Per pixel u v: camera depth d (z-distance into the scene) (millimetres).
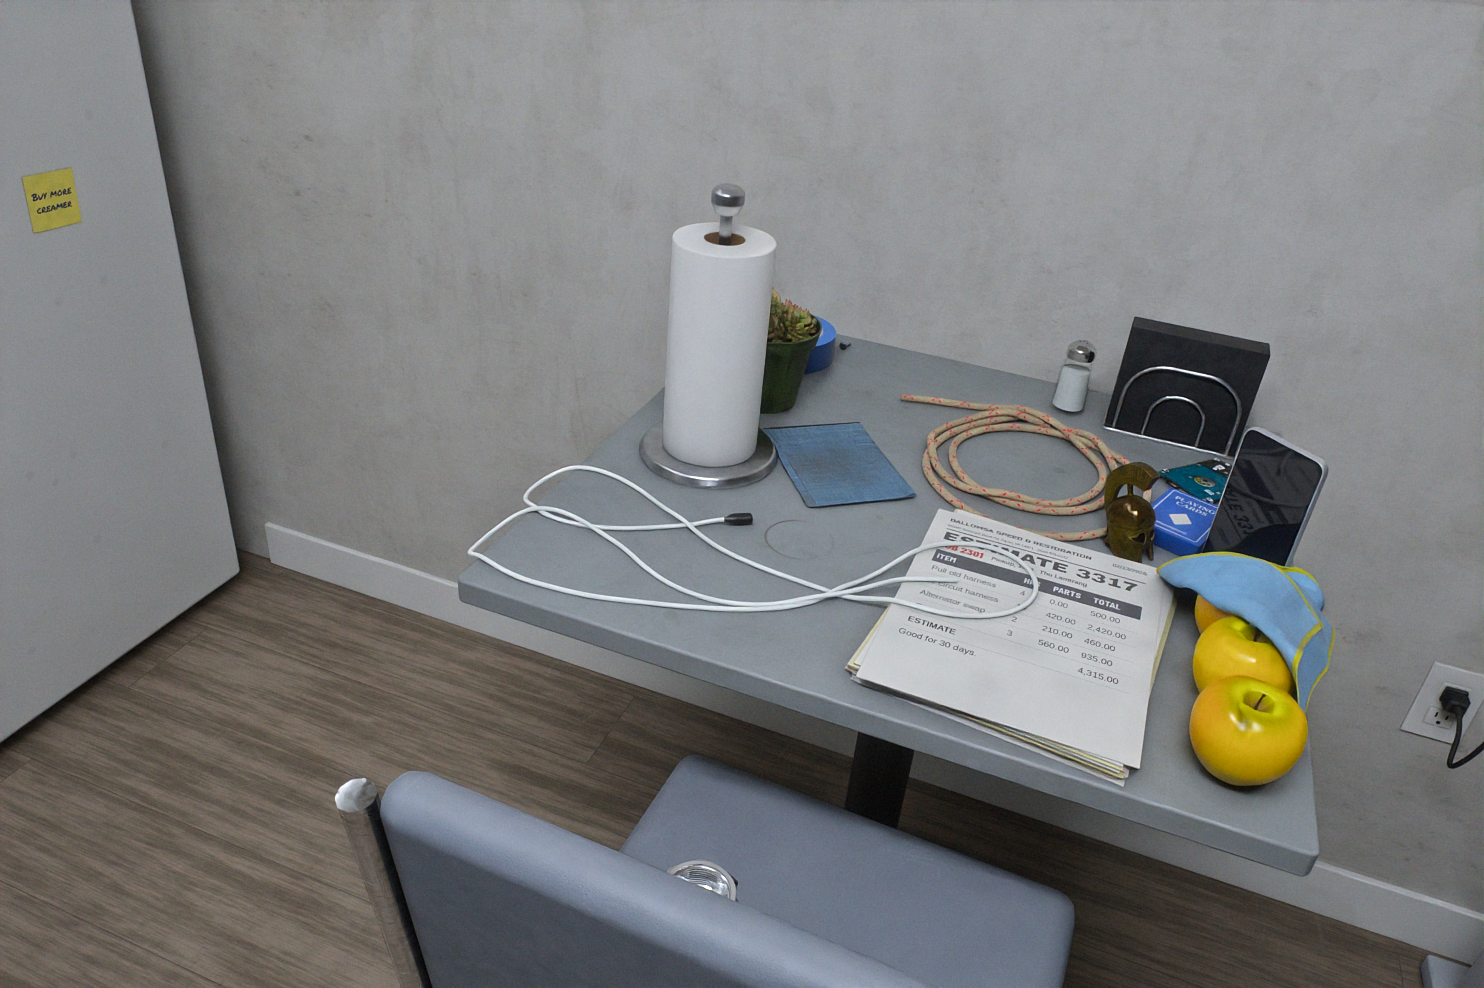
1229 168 1226
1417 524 1329
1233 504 985
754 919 522
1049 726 827
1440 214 1172
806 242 1451
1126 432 1284
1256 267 1263
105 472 1710
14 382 1527
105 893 1502
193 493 1895
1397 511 1331
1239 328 1300
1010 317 1396
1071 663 893
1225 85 1190
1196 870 1676
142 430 1757
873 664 873
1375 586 1383
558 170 1538
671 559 1000
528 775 1743
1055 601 965
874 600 951
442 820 562
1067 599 969
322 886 1538
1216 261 1276
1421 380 1254
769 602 949
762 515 1075
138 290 1681
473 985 650
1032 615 945
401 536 2004
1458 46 1099
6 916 1460
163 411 1787
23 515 1594
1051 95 1259
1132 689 871
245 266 1839
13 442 1549
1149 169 1257
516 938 586
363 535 2041
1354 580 1390
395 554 2033
